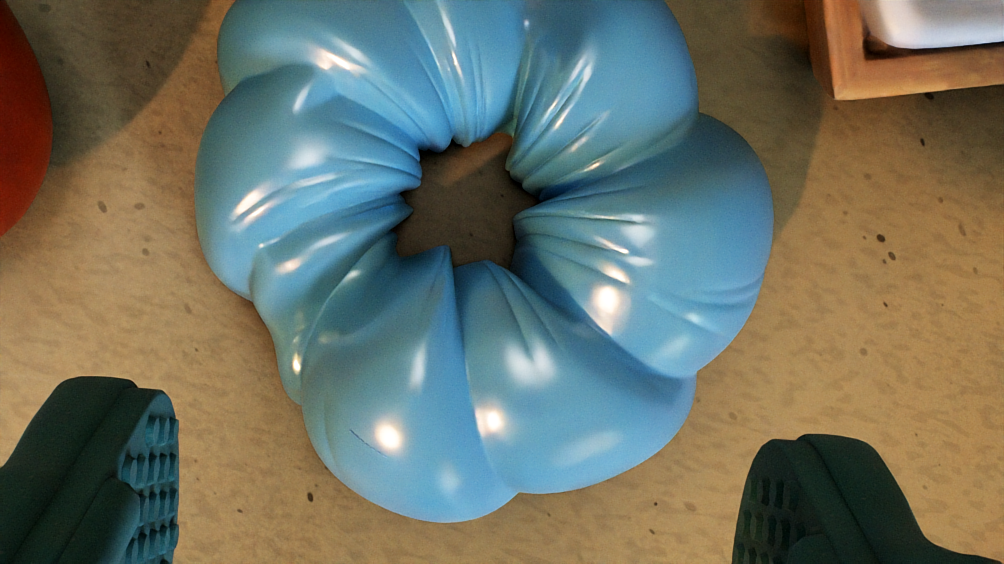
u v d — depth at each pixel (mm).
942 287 268
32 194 216
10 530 94
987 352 269
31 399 245
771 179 263
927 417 267
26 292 245
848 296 265
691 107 233
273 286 224
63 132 246
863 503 110
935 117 268
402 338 215
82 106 246
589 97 223
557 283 227
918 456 267
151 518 121
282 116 217
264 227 220
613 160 229
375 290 227
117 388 120
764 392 263
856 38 228
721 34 262
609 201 222
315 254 221
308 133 216
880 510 109
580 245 224
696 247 221
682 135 232
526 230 237
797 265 264
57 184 245
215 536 249
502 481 227
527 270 234
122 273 247
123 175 247
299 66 218
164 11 248
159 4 248
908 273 267
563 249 226
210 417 249
